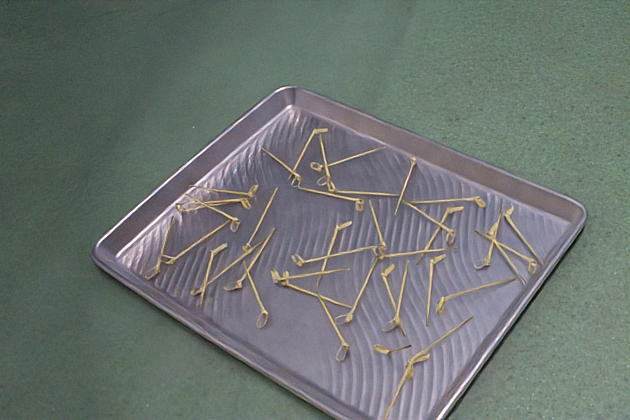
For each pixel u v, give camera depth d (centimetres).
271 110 80.0
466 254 67.1
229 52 89.9
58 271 68.1
